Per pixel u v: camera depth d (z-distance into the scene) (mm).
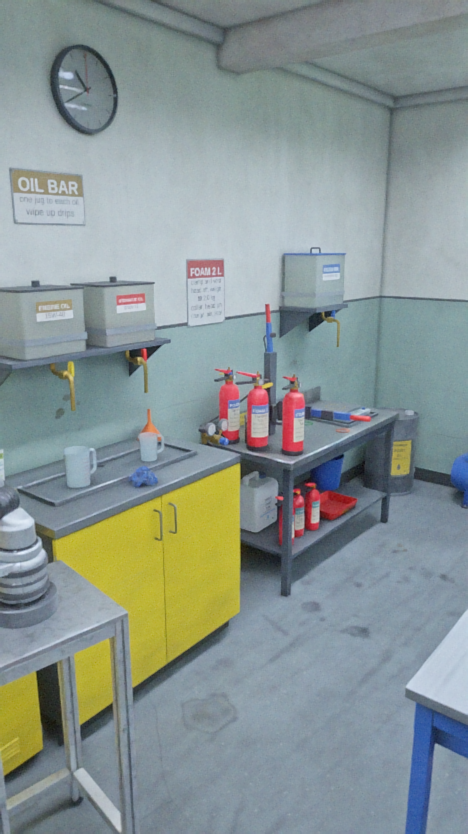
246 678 2752
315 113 3865
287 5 2771
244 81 3320
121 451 2892
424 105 4446
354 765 2292
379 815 2091
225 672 2791
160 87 2886
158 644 2623
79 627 1601
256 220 3587
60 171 2554
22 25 2331
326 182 4084
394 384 5024
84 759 2322
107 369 2912
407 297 4810
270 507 3701
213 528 2788
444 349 4717
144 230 2951
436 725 1424
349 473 5022
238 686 2703
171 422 3308
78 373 2787
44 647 1522
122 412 3028
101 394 2909
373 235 4693
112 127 2716
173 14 2816
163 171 2983
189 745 2385
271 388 3542
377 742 2397
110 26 2626
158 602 2579
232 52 3073
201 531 2724
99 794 2006
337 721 2503
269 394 3547
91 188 2683
